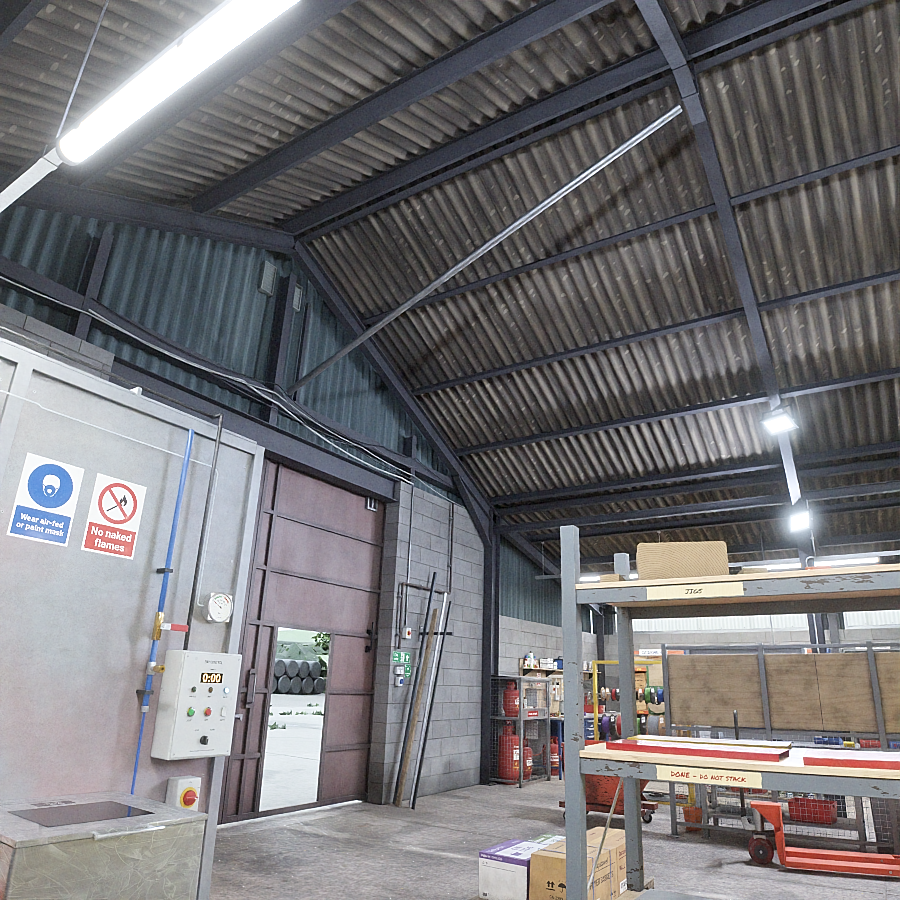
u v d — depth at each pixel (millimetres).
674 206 6301
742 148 5734
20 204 4871
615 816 7077
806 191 5851
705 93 5460
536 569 12292
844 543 9799
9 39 3385
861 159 5343
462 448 9793
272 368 7211
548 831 6290
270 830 5888
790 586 1245
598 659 13603
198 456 2667
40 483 2109
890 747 10299
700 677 6547
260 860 4912
